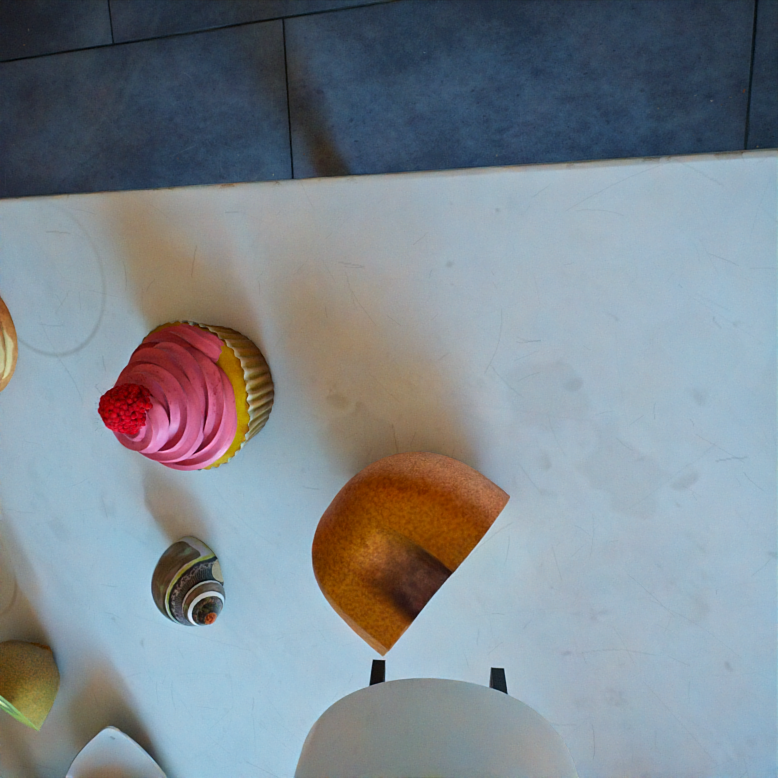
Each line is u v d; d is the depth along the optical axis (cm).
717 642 30.1
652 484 29.6
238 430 32.9
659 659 31.2
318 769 18.8
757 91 88.7
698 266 27.2
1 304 40.1
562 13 94.7
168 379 30.7
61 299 38.9
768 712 30.0
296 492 36.2
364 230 31.7
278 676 39.3
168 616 37.8
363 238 31.8
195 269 35.4
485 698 20.3
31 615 45.6
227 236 34.3
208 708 41.8
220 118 116.1
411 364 32.3
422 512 28.8
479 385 31.4
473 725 19.1
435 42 101.3
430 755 18.0
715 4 88.3
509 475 31.8
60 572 43.8
